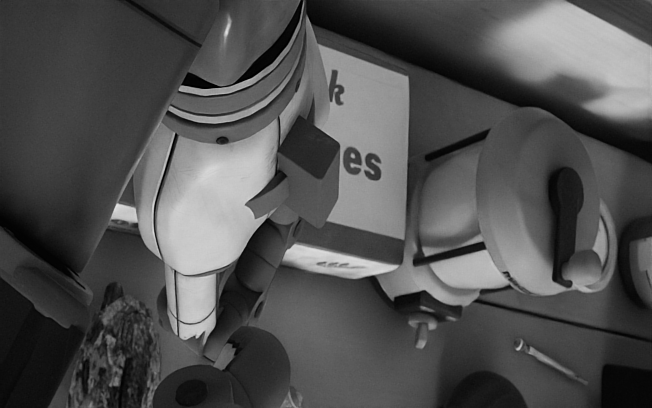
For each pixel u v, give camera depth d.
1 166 0.183
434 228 0.632
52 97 0.187
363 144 0.622
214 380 0.205
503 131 0.582
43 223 0.191
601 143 0.869
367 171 0.621
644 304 0.853
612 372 0.816
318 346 0.665
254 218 0.331
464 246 0.602
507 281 0.618
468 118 0.776
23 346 0.187
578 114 0.883
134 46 0.197
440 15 0.726
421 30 0.753
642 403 0.781
